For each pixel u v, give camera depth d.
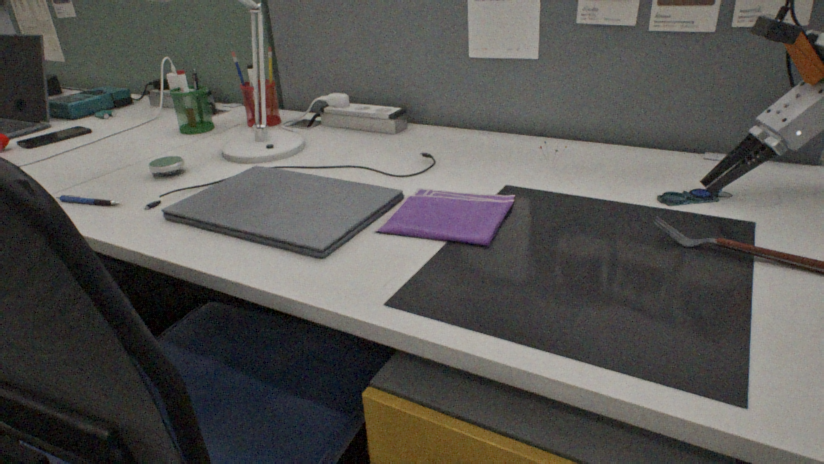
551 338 0.567
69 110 1.484
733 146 0.993
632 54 1.011
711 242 0.703
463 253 0.733
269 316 1.124
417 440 0.699
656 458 0.600
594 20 1.017
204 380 0.957
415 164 1.051
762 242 0.721
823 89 0.745
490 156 1.068
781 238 0.728
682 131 1.024
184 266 0.748
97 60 1.791
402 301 0.641
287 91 1.452
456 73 1.197
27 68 1.429
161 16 1.564
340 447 0.834
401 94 1.286
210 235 0.826
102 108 1.559
